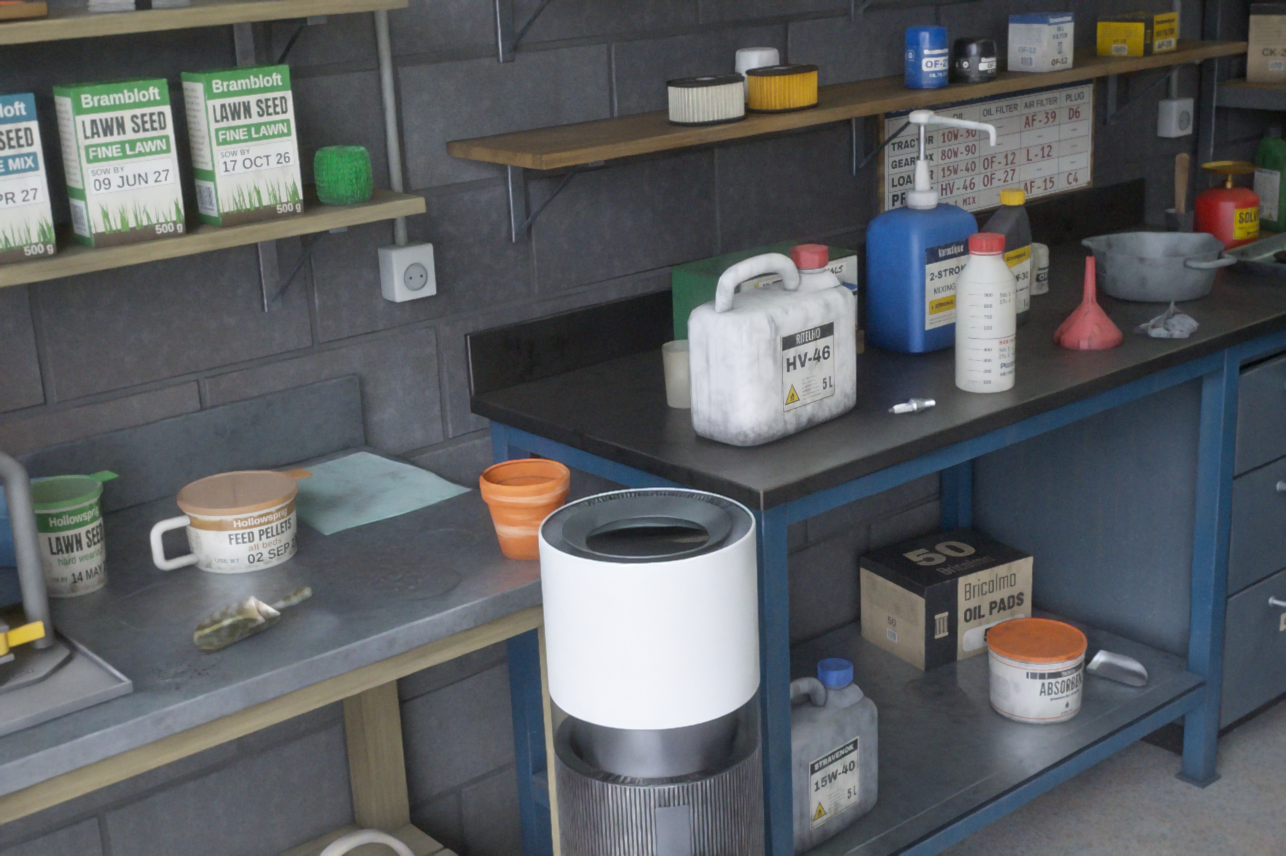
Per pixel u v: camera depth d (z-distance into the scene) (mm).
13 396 2258
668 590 1793
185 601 2035
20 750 1688
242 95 2139
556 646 1876
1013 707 2981
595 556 1862
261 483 2169
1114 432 3225
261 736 2611
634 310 2891
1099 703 3039
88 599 2055
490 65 2635
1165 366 2774
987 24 3360
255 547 2107
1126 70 3263
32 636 1828
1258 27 3799
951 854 2996
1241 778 3199
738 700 1876
